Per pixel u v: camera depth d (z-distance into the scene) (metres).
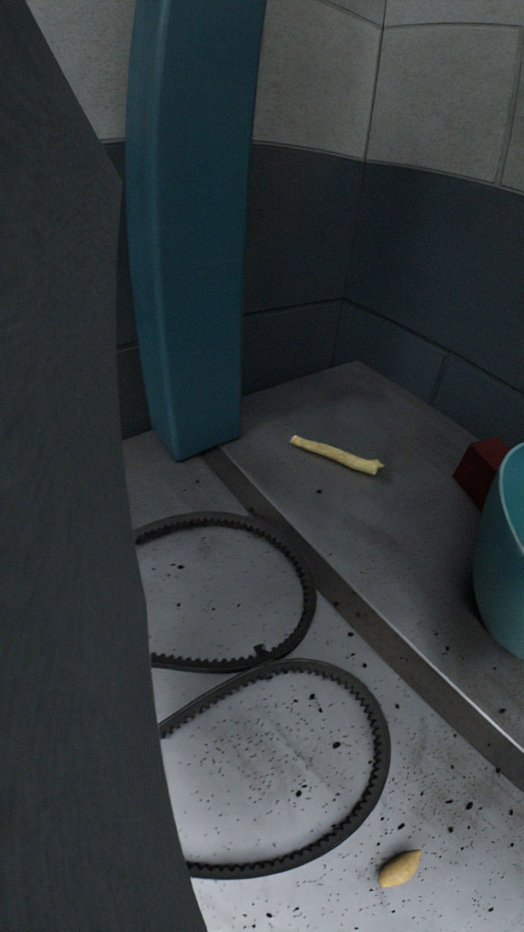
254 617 0.256
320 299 0.525
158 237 0.217
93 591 0.065
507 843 0.123
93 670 0.053
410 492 0.365
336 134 0.351
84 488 0.067
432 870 0.117
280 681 0.222
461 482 0.373
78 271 0.056
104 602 0.074
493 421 0.431
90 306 0.071
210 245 0.245
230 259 0.263
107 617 0.074
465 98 0.253
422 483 0.376
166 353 0.282
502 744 0.184
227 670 0.215
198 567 0.282
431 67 0.252
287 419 0.436
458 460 0.410
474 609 0.269
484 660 0.235
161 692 0.206
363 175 0.420
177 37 0.119
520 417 0.397
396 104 0.318
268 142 0.318
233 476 0.362
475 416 0.451
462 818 0.145
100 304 0.083
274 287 0.461
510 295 0.347
